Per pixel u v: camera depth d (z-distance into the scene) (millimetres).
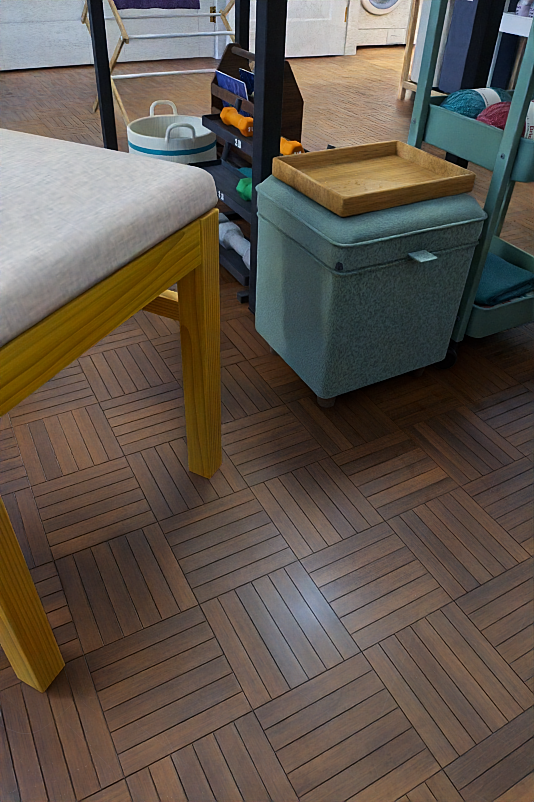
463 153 1036
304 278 963
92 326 553
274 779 611
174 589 783
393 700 680
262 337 1260
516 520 897
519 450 1019
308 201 913
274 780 610
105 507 886
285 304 1047
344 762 627
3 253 470
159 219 593
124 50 3478
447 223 920
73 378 1125
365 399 1111
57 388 1100
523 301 1149
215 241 713
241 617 756
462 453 1008
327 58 3920
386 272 921
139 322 1286
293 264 982
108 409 1060
